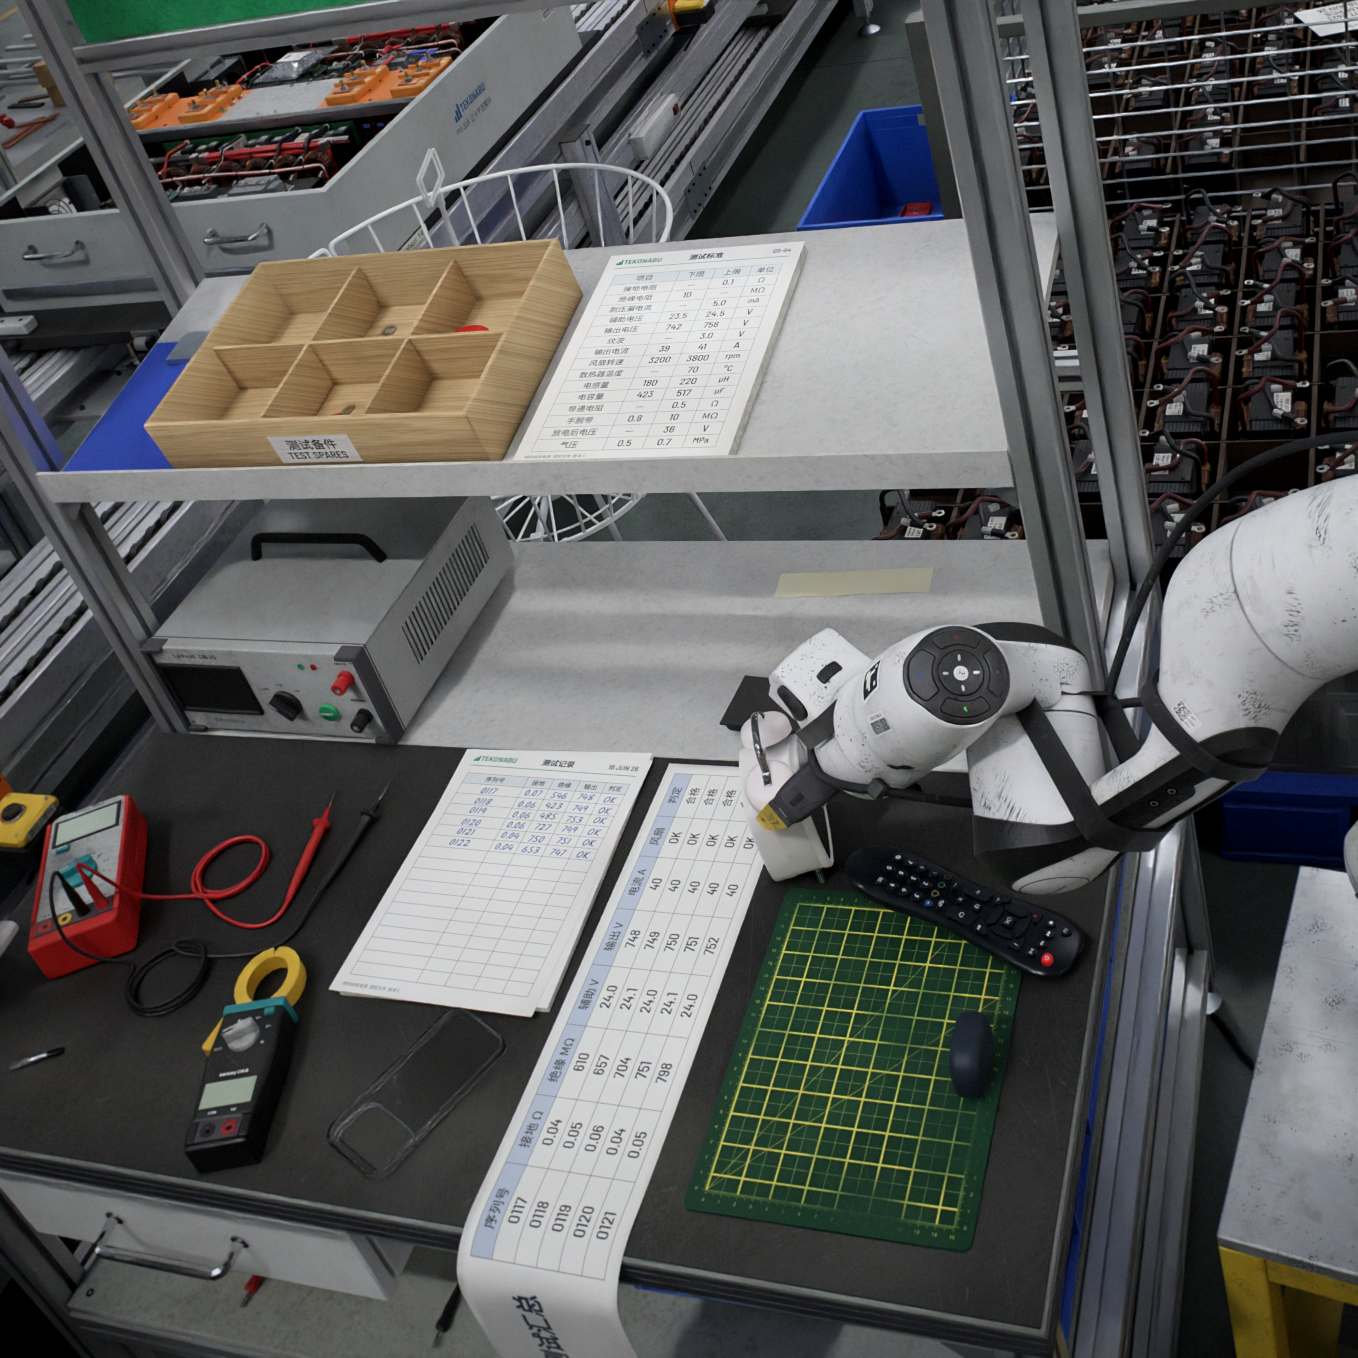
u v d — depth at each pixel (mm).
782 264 1582
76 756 2115
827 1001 1346
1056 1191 1168
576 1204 1249
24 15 1719
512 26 3261
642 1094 1318
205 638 1775
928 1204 1180
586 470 1439
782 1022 1340
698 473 1402
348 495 1547
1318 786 2167
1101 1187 1518
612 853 1541
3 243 2962
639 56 3762
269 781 1754
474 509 1897
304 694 1751
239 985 1487
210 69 3561
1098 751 1154
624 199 3950
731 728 1642
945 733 1095
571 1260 1216
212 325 1827
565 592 1908
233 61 3612
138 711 3201
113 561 1762
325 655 1699
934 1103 1246
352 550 1851
